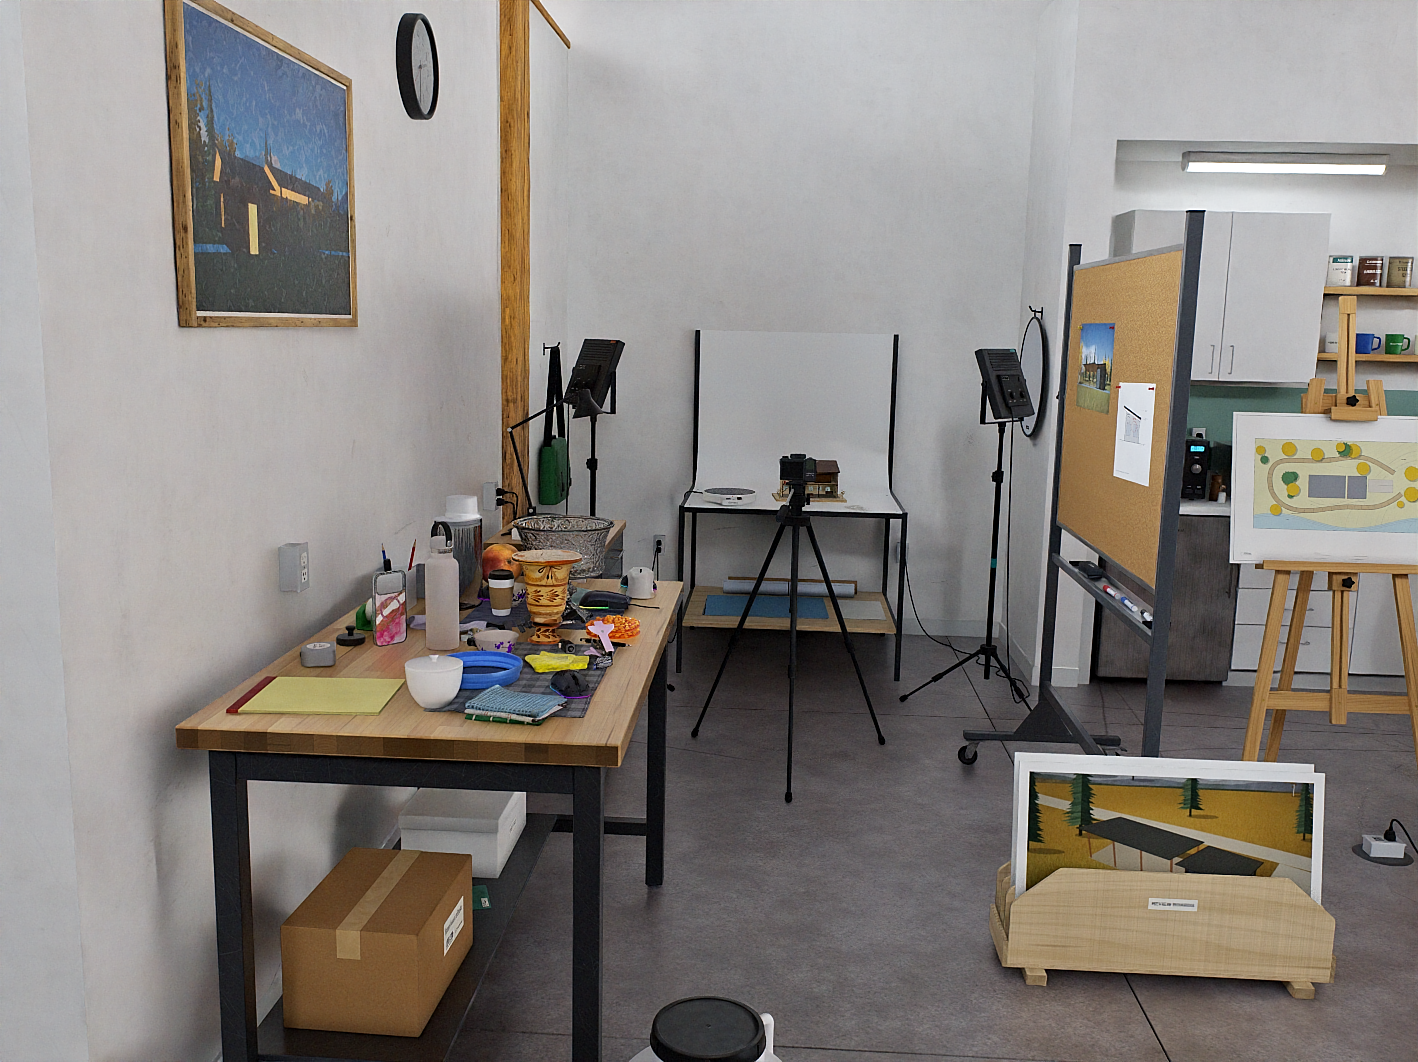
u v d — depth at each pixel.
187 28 2.282
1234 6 5.239
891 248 6.356
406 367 3.751
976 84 6.203
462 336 4.395
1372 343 5.903
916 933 3.366
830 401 6.442
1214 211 5.692
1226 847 3.125
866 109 6.253
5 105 1.847
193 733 2.195
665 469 6.611
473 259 4.515
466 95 4.346
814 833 4.016
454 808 3.193
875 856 3.851
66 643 1.994
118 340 2.121
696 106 6.299
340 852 3.305
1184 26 5.263
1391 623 5.651
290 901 2.968
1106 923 3.106
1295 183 5.963
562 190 6.255
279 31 2.746
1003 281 6.350
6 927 2.068
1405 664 4.127
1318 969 3.093
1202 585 5.674
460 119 4.277
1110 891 3.091
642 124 6.329
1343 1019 2.988
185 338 2.359
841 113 6.263
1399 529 4.105
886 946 3.291
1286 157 5.619
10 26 1.828
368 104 3.340
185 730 2.195
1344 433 4.121
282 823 2.904
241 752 2.244
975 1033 2.893
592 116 6.338
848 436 6.465
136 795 2.230
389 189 3.538
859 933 3.358
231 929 2.297
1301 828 3.115
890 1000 3.027
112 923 2.161
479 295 4.621
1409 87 5.250
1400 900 3.630
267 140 2.647
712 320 6.469
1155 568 3.293
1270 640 4.145
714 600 6.258
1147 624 3.451
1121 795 3.140
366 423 3.405
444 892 2.595
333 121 3.027
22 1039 2.100
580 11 6.258
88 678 2.061
